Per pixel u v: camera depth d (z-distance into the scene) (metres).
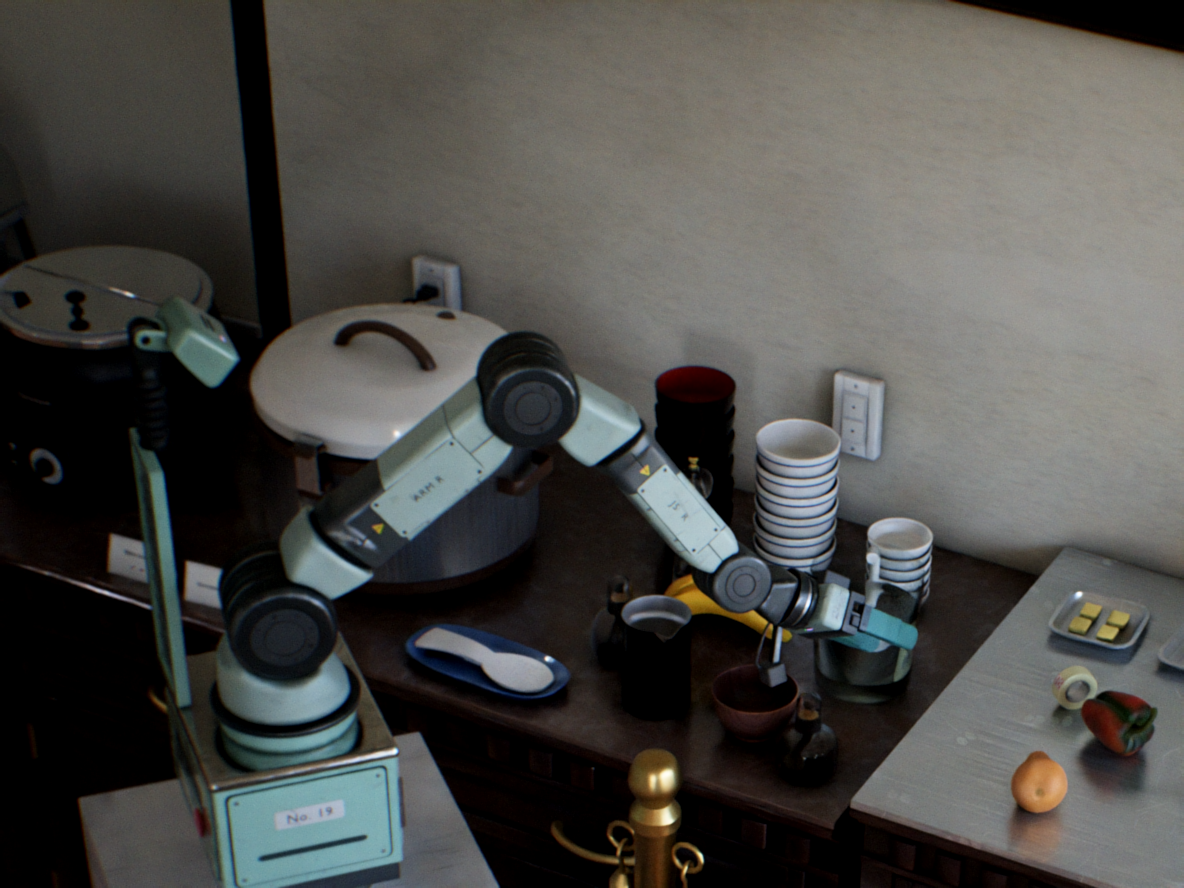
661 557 3.848
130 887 3.135
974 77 3.512
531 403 2.833
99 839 3.203
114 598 3.697
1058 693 3.475
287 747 2.957
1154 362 3.622
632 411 2.912
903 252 3.695
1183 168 3.457
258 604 2.863
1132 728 3.395
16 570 3.764
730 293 3.849
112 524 3.821
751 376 3.909
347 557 2.881
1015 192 3.575
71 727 3.933
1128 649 3.625
